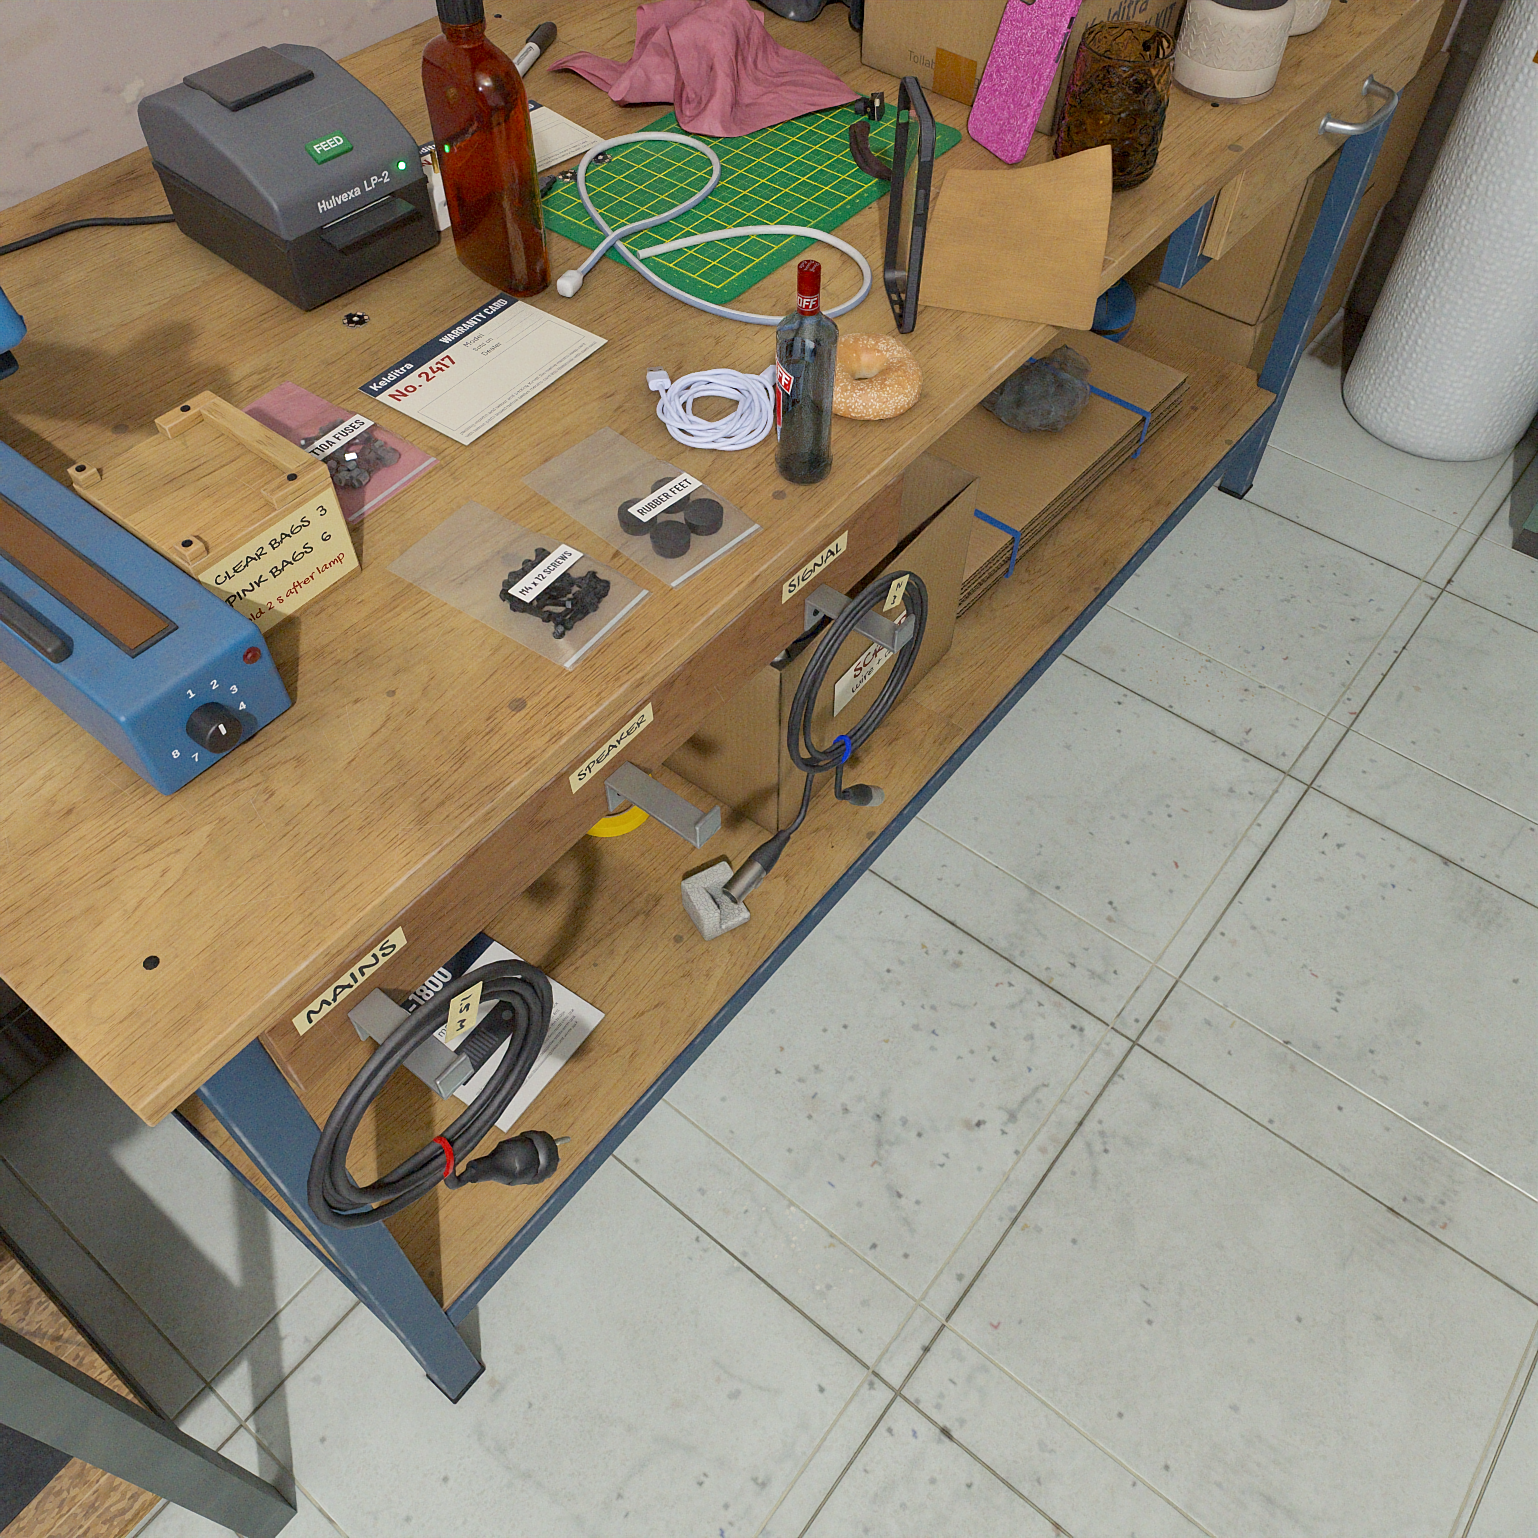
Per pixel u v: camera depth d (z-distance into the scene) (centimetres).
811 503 88.6
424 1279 119.7
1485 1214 145.0
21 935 67.5
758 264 106.2
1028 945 165.7
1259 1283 140.2
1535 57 178.8
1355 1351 136.1
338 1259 96.4
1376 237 241.8
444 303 103.0
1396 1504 127.5
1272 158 132.8
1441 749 185.9
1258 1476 128.9
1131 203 112.9
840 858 148.6
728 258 106.7
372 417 94.1
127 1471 96.3
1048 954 164.9
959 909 169.0
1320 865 173.5
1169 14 125.0
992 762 184.0
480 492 89.1
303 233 97.1
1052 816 178.2
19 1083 153.6
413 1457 129.5
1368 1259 141.9
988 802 179.6
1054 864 173.4
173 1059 63.3
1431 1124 151.4
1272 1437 131.0
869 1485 128.2
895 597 97.0
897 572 96.8
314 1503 127.1
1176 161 117.4
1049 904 169.5
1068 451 182.1
